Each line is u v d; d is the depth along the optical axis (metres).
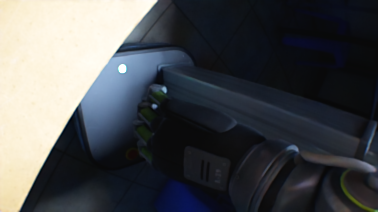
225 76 0.563
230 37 1.155
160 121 0.196
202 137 0.169
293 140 0.341
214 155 0.160
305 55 1.781
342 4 1.026
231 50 1.188
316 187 0.102
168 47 0.674
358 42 0.965
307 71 1.893
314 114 0.326
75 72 0.051
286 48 1.540
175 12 0.918
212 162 0.161
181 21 0.949
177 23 0.941
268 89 0.456
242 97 0.423
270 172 0.125
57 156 0.786
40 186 0.765
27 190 0.050
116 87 0.610
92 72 0.054
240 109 0.434
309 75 1.948
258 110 0.395
